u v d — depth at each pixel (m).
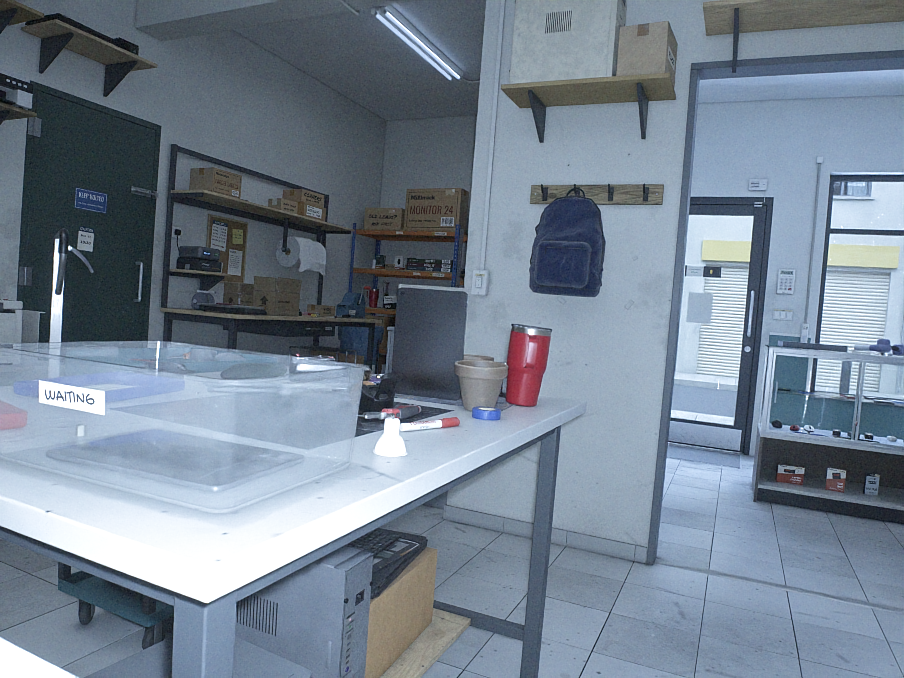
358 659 1.219
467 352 3.027
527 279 2.902
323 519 0.610
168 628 1.859
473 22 4.218
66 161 3.567
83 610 1.807
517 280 2.921
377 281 6.685
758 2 2.265
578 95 2.675
